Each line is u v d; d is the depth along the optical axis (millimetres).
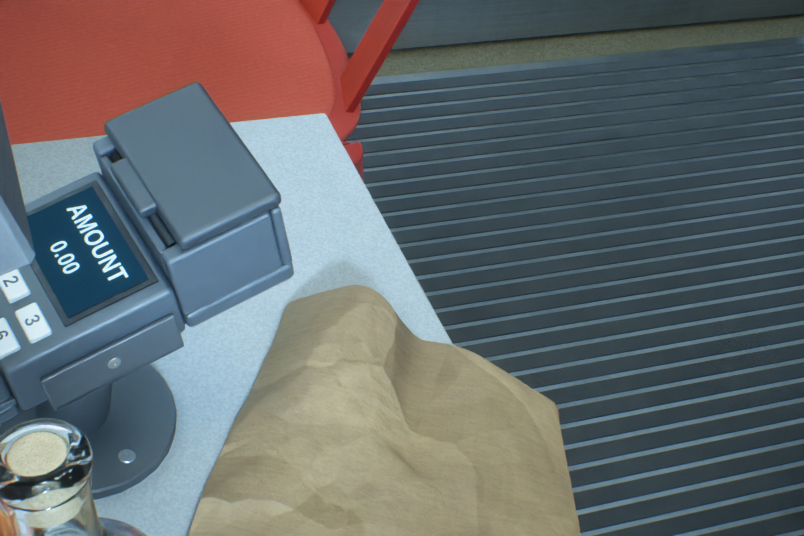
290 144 927
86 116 1357
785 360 1983
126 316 659
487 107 2249
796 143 2324
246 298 690
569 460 1796
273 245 676
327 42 1544
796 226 2182
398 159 2129
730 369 1952
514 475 770
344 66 1521
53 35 1429
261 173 665
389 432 768
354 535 725
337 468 743
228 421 767
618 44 2433
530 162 2176
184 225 650
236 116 1411
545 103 2282
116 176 672
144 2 1501
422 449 772
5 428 731
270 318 823
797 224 2185
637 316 1993
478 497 752
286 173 908
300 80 1475
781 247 2143
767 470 1843
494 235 2053
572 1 2369
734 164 2259
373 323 798
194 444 753
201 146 677
